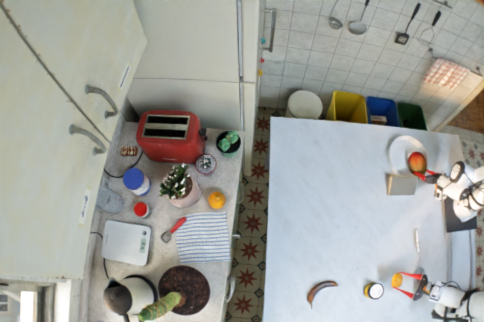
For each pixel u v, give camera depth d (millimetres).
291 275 1249
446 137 1504
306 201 1378
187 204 1125
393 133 1512
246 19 785
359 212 1351
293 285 1231
